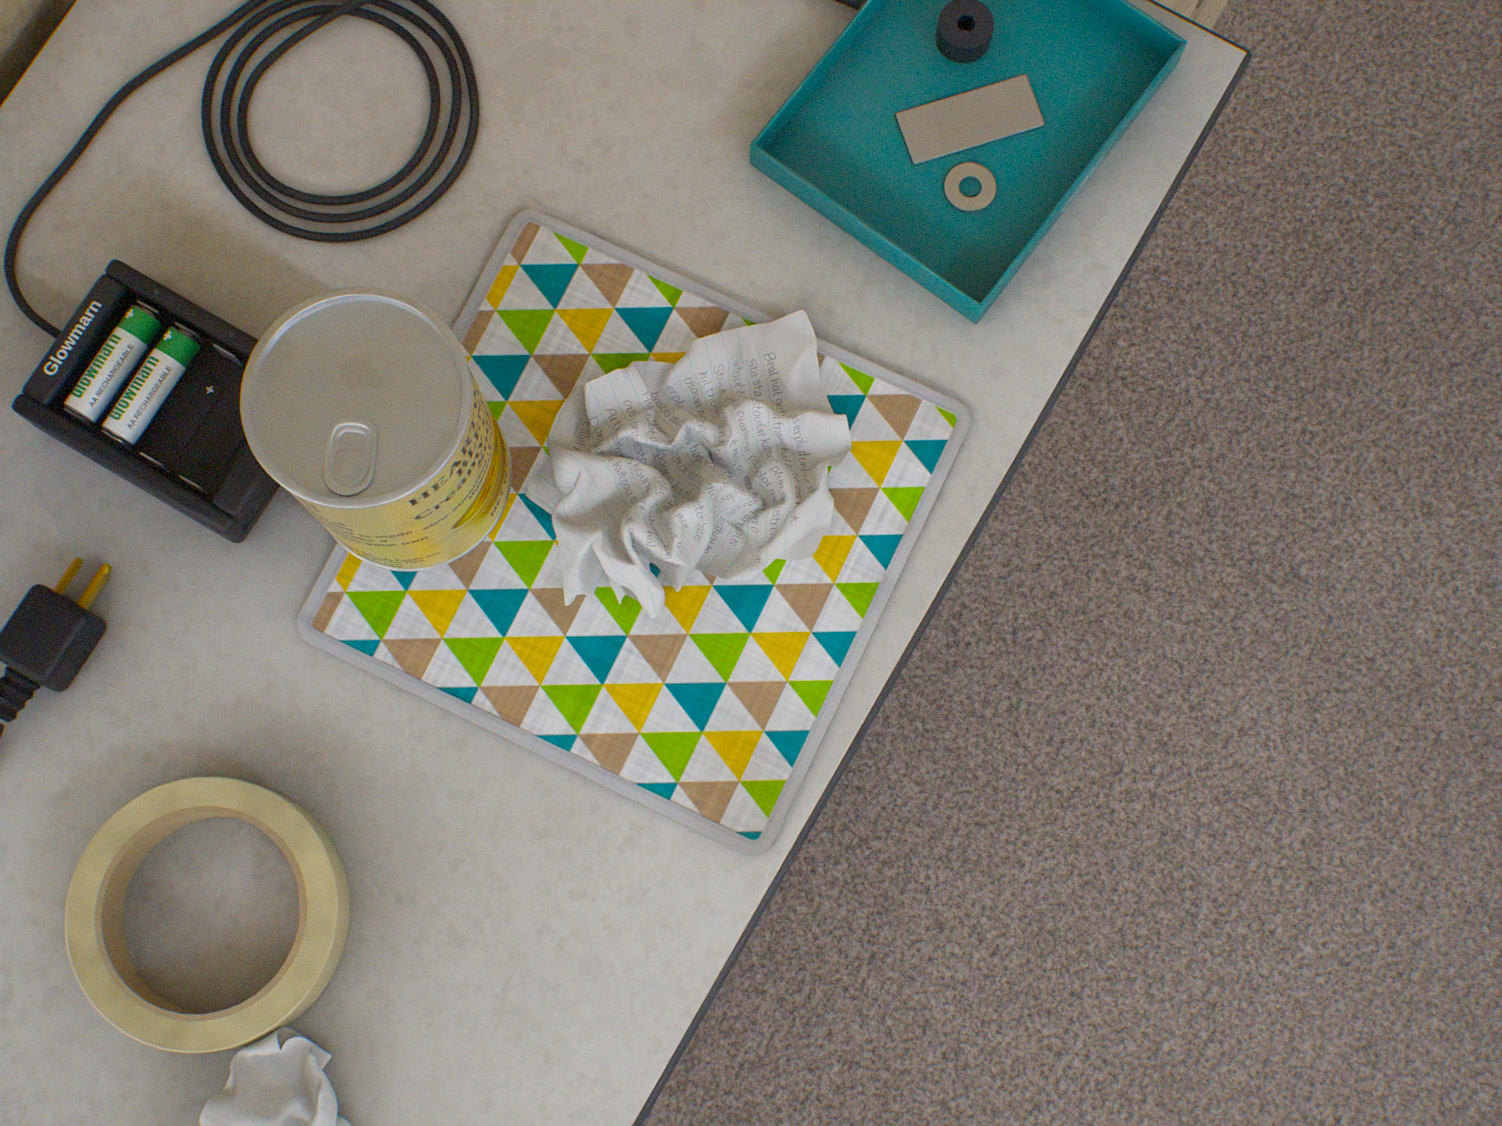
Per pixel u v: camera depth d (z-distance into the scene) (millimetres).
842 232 793
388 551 725
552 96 806
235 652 756
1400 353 1725
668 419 768
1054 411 1713
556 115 804
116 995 704
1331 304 1735
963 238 790
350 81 807
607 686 750
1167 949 1614
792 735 746
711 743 745
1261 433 1709
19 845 740
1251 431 1710
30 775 745
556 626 755
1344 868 1628
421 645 753
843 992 1606
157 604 760
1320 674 1663
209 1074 722
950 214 793
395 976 729
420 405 664
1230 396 1716
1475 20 1794
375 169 799
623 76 808
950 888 1624
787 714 748
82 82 807
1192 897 1623
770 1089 1590
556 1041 724
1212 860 1629
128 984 708
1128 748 1650
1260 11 1796
